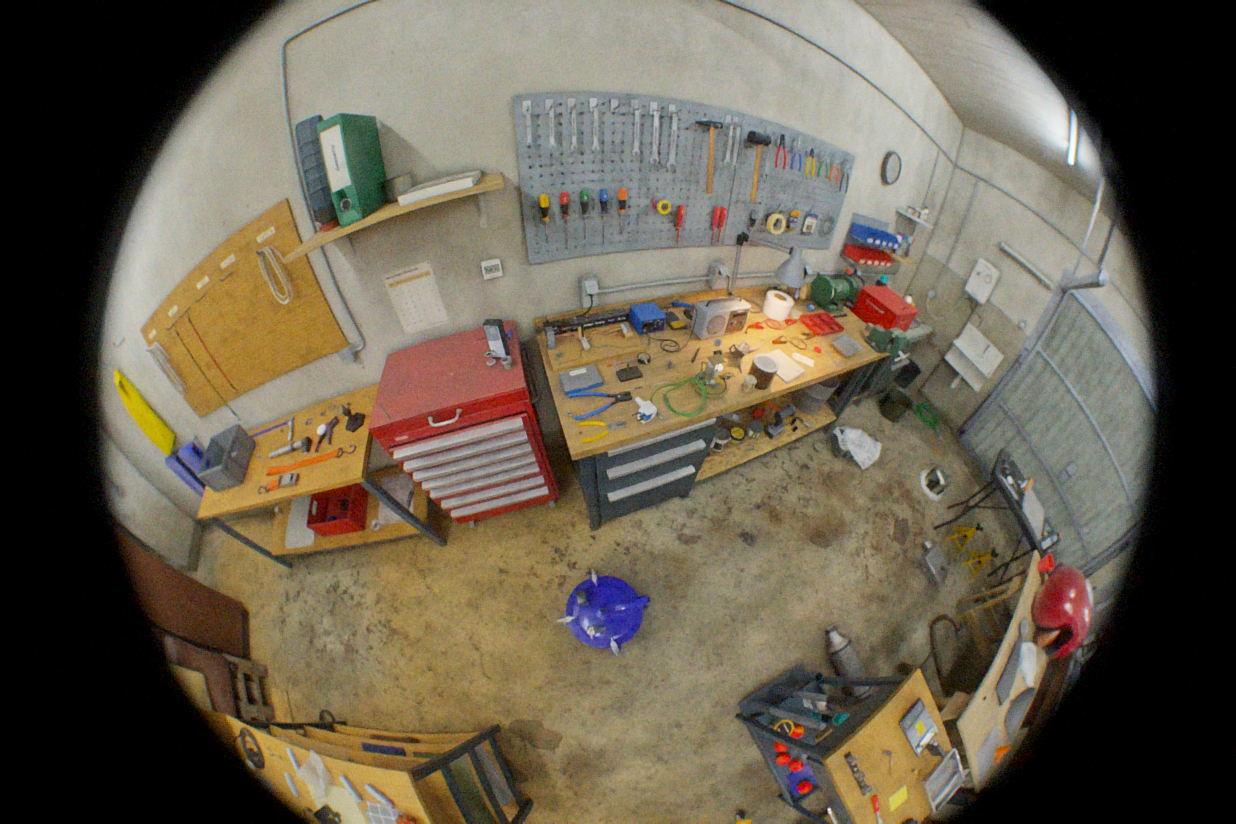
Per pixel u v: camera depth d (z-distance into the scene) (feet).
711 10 1.680
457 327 3.956
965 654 2.553
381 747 1.476
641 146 3.026
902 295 8.051
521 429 3.669
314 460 2.881
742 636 4.070
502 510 4.917
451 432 3.301
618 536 5.360
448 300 3.622
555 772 2.362
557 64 2.004
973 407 6.215
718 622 4.273
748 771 2.288
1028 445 4.115
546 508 5.664
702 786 2.182
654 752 2.712
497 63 1.782
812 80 2.557
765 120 3.036
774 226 4.523
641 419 3.329
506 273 3.714
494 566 4.793
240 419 2.618
